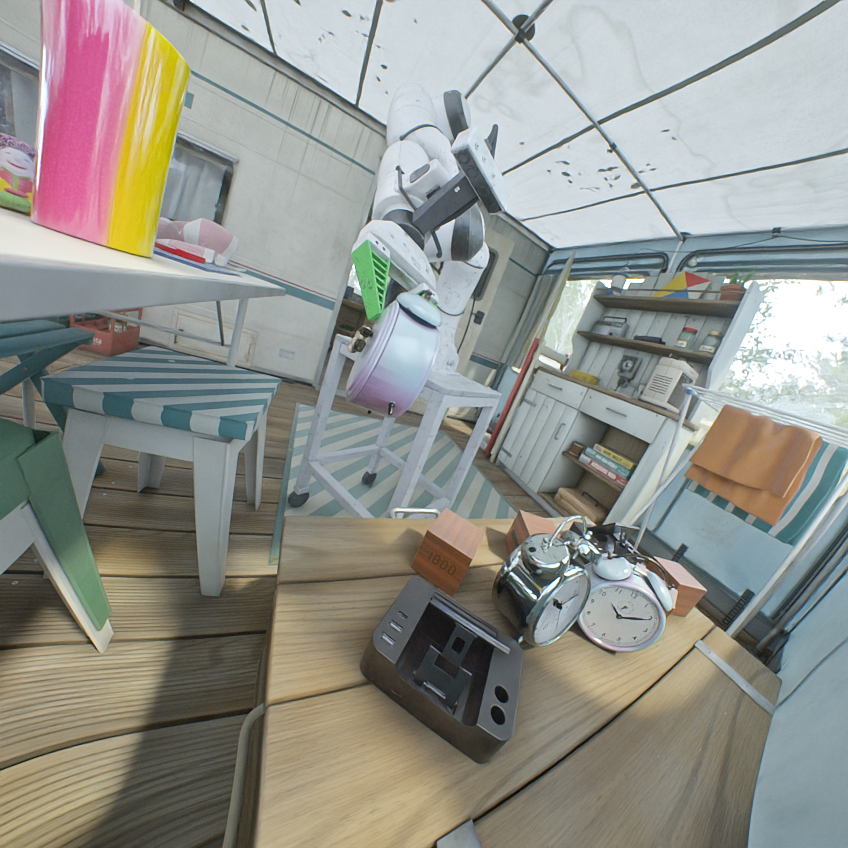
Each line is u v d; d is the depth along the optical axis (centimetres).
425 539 34.5
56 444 29.0
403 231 33.4
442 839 13.9
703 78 76.1
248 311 189.1
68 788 28.2
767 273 123.6
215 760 34.8
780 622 91.0
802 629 78.8
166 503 74.7
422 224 33.8
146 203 18.4
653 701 27.0
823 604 77.7
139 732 34.2
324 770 15.5
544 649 30.3
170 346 176.6
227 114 147.7
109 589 49.6
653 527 145.0
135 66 14.6
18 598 41.4
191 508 76.9
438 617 26.8
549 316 216.4
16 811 26.5
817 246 106.7
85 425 43.3
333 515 97.3
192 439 49.7
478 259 68.2
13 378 56.4
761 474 88.5
